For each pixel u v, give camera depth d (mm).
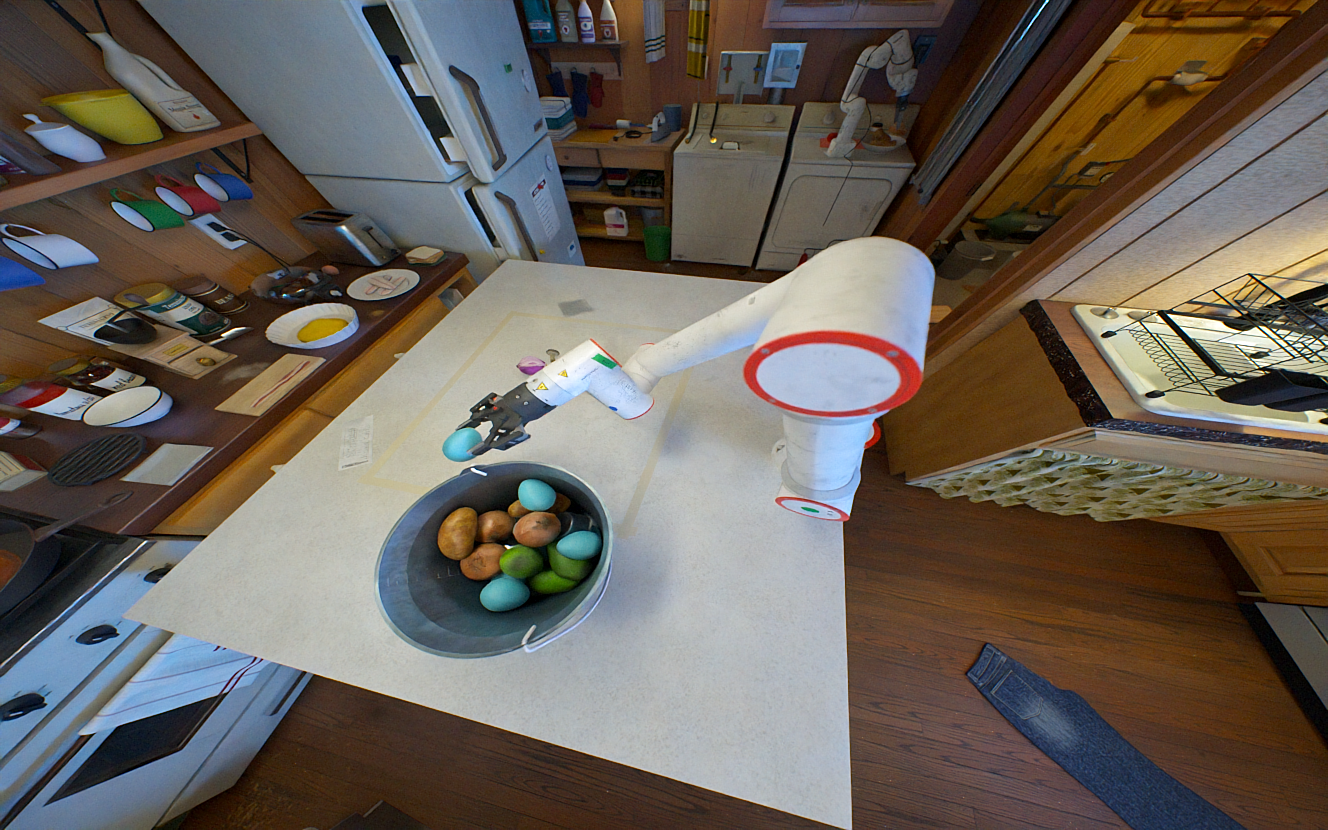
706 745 495
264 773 1073
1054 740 1081
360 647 574
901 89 1758
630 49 2168
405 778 1062
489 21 1027
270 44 876
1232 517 1195
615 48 2124
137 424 838
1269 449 823
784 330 223
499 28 1078
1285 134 664
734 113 2219
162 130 955
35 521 721
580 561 567
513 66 1174
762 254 2626
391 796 1039
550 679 544
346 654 569
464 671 552
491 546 567
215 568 655
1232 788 1020
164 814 881
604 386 538
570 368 506
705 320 464
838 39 1965
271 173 1222
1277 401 719
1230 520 1233
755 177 2148
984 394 1226
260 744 1068
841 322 202
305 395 959
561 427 845
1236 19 1659
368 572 646
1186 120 730
